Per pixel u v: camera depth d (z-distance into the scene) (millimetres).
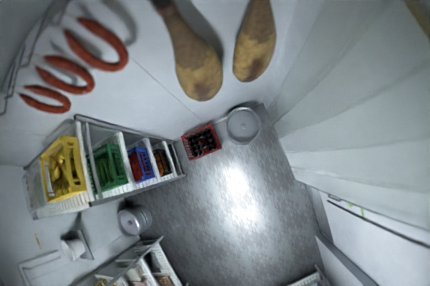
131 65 633
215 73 681
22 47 190
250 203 1927
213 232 1894
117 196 778
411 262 221
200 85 694
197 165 2091
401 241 355
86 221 1255
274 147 2032
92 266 954
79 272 751
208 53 568
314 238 1715
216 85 773
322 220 1566
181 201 2018
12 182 511
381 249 518
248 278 1690
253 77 839
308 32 672
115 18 394
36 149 684
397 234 286
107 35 316
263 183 1960
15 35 159
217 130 2151
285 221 1826
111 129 997
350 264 875
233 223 1896
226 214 1929
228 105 1777
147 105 1029
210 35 686
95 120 834
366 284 533
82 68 364
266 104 2022
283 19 741
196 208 1981
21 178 638
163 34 566
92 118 824
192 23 578
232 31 714
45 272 385
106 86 661
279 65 1183
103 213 1582
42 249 518
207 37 691
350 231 939
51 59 255
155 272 1522
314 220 1774
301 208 1835
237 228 1875
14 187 517
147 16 455
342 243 1106
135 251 1695
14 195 485
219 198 1980
